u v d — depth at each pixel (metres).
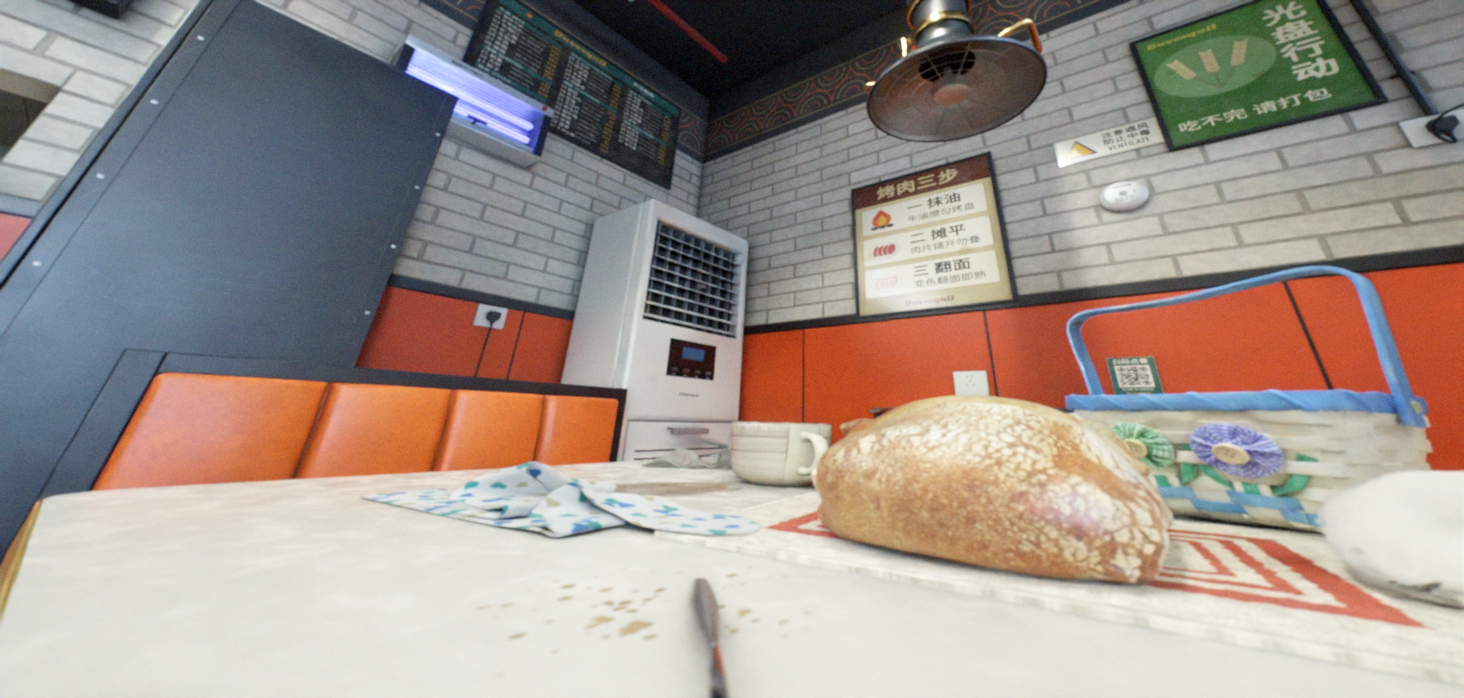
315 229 0.934
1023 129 1.540
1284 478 0.312
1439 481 0.231
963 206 1.561
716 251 1.958
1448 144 0.990
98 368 0.705
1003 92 0.900
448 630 0.147
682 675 0.125
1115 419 0.395
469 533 0.266
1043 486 0.206
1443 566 0.179
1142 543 0.193
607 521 0.286
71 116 0.964
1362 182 1.044
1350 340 0.973
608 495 0.329
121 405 0.687
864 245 1.731
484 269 1.523
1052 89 1.531
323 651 0.132
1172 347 1.132
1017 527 0.200
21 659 0.124
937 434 0.243
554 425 1.135
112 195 0.751
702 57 2.364
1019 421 0.243
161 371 0.725
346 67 1.035
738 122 2.446
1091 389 0.477
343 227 0.968
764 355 1.825
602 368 1.508
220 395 0.742
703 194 2.405
